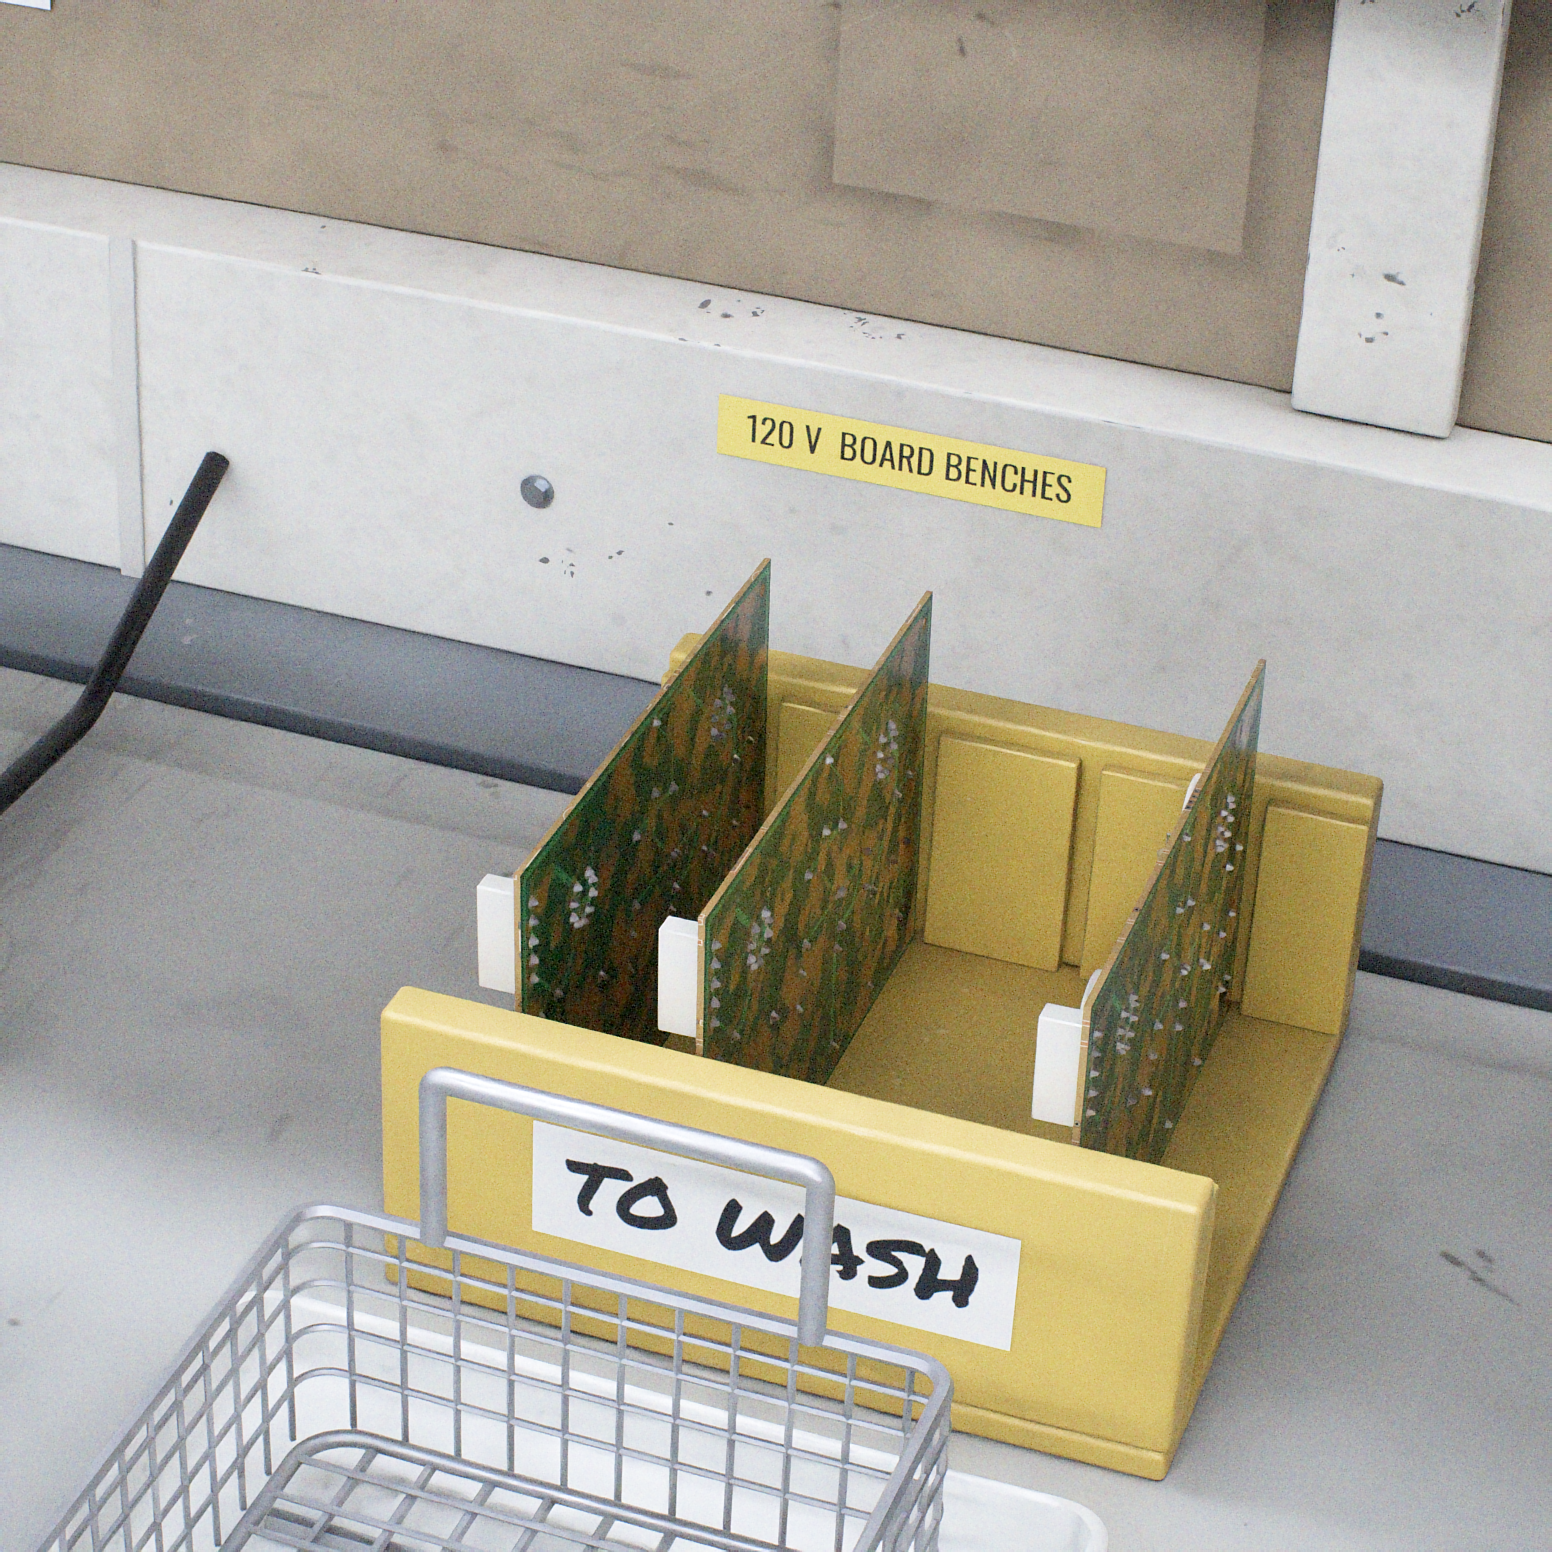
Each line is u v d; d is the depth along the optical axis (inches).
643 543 41.81
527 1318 33.09
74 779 40.67
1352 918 36.24
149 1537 28.06
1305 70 38.17
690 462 41.12
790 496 40.90
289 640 43.18
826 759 33.70
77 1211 34.07
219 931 38.22
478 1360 31.34
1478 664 39.04
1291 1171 35.50
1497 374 39.02
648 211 41.50
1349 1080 36.85
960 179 40.06
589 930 33.51
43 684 42.44
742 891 31.95
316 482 42.91
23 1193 34.25
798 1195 31.31
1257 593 39.54
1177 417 39.30
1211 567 39.58
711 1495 30.91
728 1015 32.26
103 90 43.13
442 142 41.96
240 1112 35.54
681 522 41.52
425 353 41.60
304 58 42.04
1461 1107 36.52
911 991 37.32
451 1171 32.51
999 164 39.82
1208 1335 32.81
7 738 41.36
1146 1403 31.14
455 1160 32.43
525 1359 31.26
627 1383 32.39
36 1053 36.19
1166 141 39.06
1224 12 38.17
